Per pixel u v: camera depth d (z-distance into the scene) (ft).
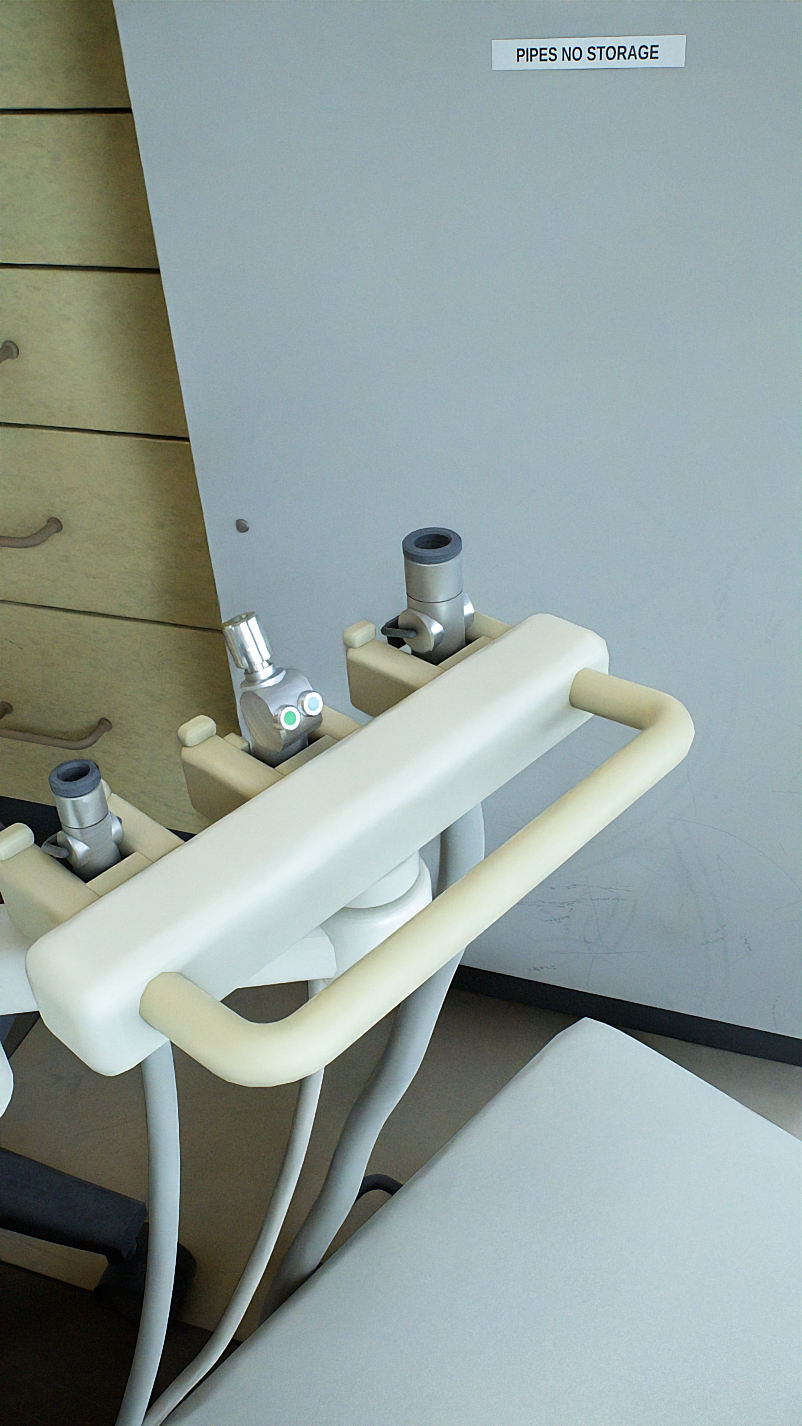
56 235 2.500
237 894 1.029
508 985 3.254
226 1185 2.896
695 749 2.366
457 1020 3.254
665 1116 2.166
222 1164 2.943
